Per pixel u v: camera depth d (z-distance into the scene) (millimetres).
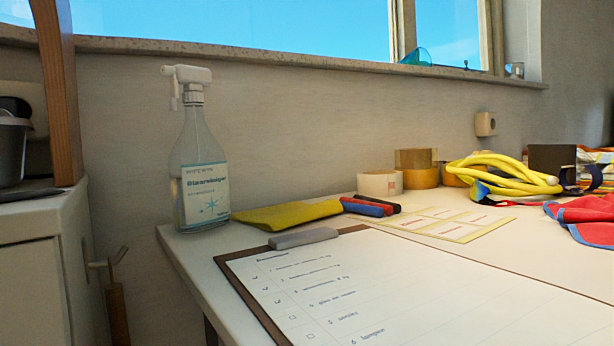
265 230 495
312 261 348
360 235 429
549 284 261
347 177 846
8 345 196
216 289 304
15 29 460
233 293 294
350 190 853
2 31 455
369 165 885
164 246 489
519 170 739
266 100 714
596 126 1854
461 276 290
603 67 1845
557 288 251
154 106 595
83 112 535
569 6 1566
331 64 761
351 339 210
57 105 314
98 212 553
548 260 316
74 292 247
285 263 347
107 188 560
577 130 1706
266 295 278
